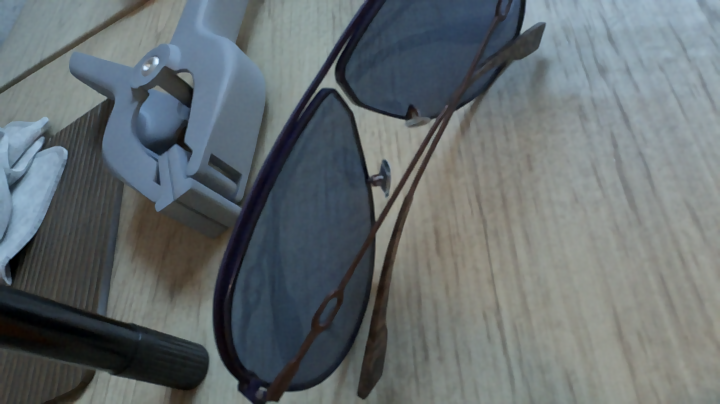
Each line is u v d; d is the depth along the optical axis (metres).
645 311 0.112
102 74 0.253
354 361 0.143
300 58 0.230
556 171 0.139
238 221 0.106
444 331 0.134
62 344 0.130
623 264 0.119
